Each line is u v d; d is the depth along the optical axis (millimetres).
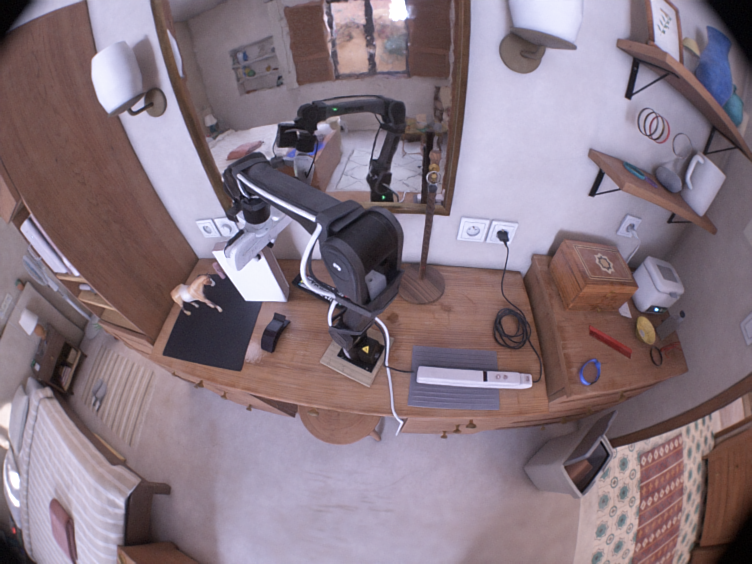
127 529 474
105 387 1246
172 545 642
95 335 1585
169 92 388
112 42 199
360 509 929
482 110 416
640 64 171
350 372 608
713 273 295
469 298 727
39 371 801
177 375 1204
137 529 531
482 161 513
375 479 1023
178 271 821
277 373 625
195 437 1136
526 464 956
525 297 712
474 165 525
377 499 958
